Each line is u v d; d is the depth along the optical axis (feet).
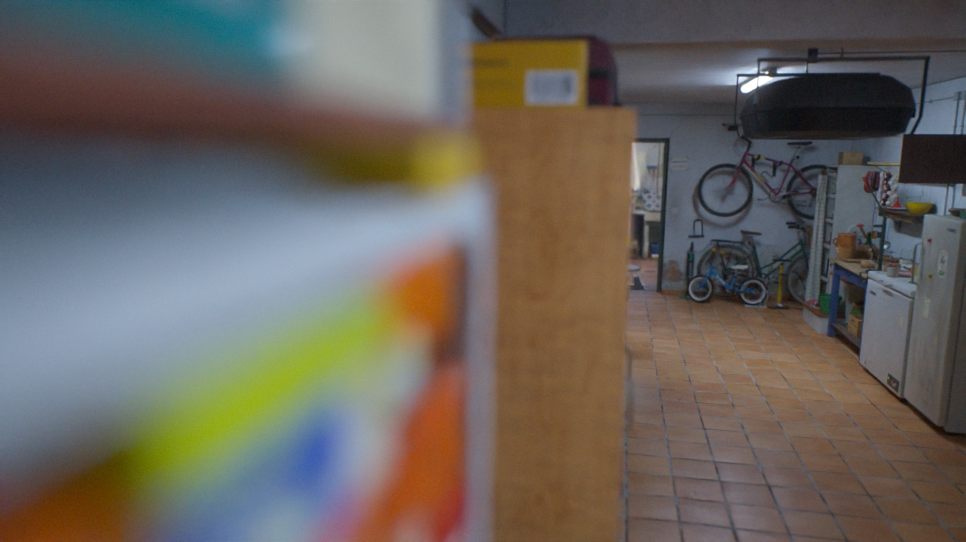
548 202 5.686
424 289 1.852
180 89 0.875
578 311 5.777
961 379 14.861
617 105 7.819
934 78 19.429
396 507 1.632
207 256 0.763
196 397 0.780
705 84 21.730
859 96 11.123
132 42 0.802
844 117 11.229
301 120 1.210
